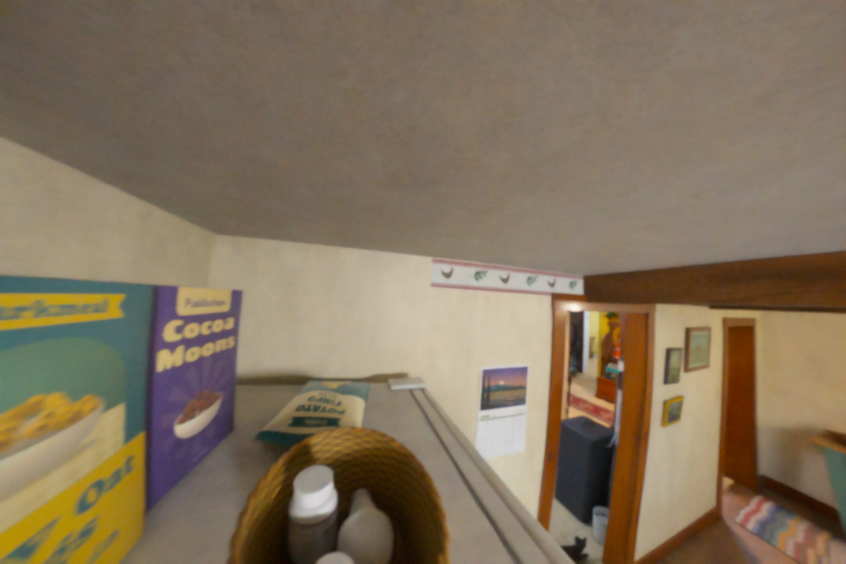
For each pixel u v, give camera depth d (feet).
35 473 0.377
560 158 0.805
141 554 0.575
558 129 0.665
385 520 0.666
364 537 0.593
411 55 0.480
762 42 0.358
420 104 0.621
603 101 0.541
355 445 1.024
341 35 0.438
